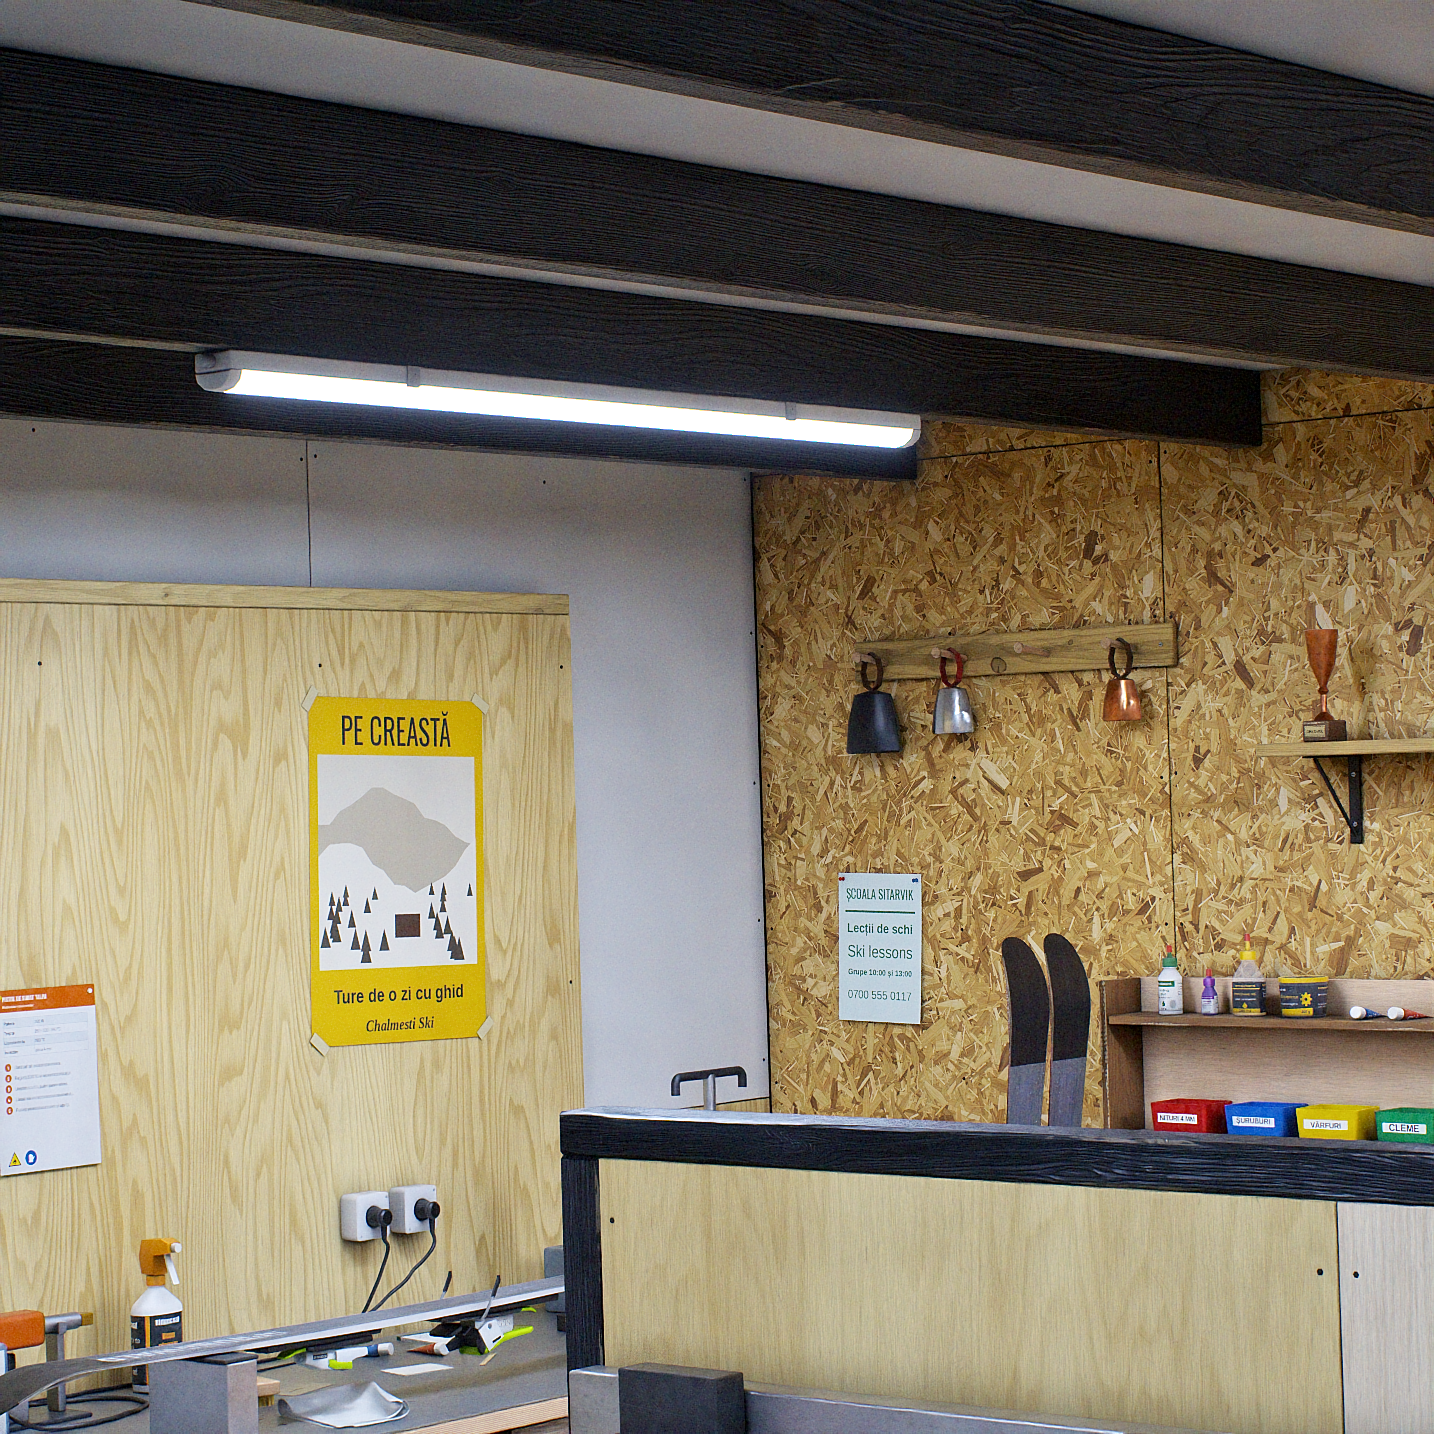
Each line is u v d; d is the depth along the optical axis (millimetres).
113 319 4644
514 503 6987
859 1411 3797
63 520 6144
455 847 6715
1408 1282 3455
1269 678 6725
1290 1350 3540
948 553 7201
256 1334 5587
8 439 6062
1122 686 6836
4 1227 5898
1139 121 3565
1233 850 6778
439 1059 6666
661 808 7280
